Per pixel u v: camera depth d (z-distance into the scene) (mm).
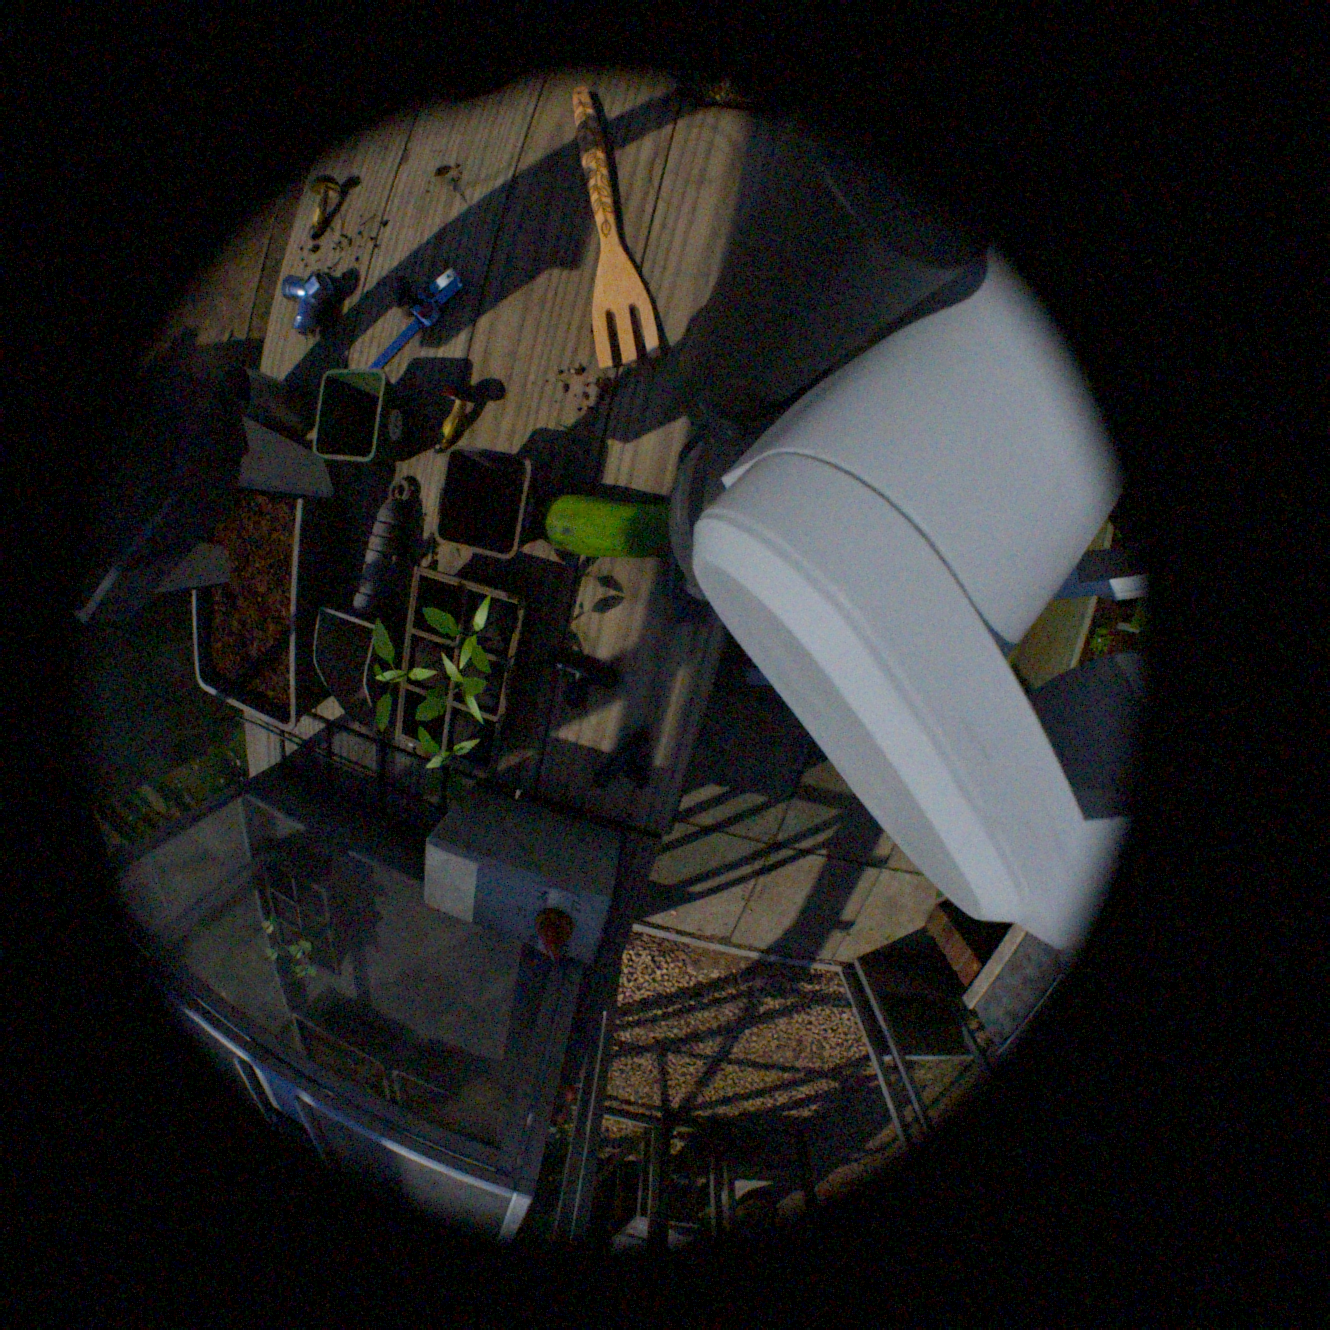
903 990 1157
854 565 50
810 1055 1446
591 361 316
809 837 1223
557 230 293
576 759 393
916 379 52
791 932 1311
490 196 290
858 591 50
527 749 399
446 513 304
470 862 317
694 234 279
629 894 420
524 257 302
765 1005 1404
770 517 58
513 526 355
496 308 315
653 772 385
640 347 308
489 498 351
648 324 296
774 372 80
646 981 1452
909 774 54
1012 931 858
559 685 380
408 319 326
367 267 318
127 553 96
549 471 341
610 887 323
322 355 343
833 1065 1452
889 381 56
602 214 276
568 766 396
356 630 377
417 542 371
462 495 316
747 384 89
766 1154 1690
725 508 67
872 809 97
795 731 1161
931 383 51
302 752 448
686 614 257
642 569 347
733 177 261
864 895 1243
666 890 1339
